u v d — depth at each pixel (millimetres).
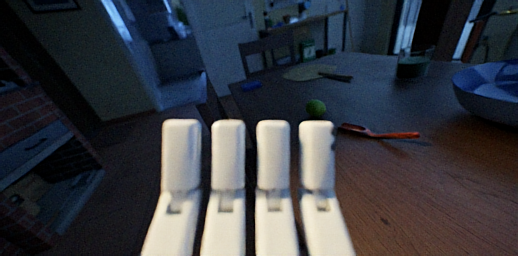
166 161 77
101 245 1211
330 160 81
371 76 735
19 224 1159
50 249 1275
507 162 327
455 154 355
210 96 535
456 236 251
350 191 324
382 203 298
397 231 263
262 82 954
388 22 2973
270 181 79
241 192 82
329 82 771
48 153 1415
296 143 465
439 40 927
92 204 1538
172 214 80
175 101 3454
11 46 2253
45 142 1416
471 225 259
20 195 1412
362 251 250
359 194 317
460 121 427
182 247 68
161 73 5208
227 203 80
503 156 338
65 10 2359
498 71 454
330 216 76
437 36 924
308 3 2597
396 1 2835
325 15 2659
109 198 1555
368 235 264
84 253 1194
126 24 4225
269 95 780
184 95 3683
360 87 671
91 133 2834
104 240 1236
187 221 73
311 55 3110
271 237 70
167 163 77
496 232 250
